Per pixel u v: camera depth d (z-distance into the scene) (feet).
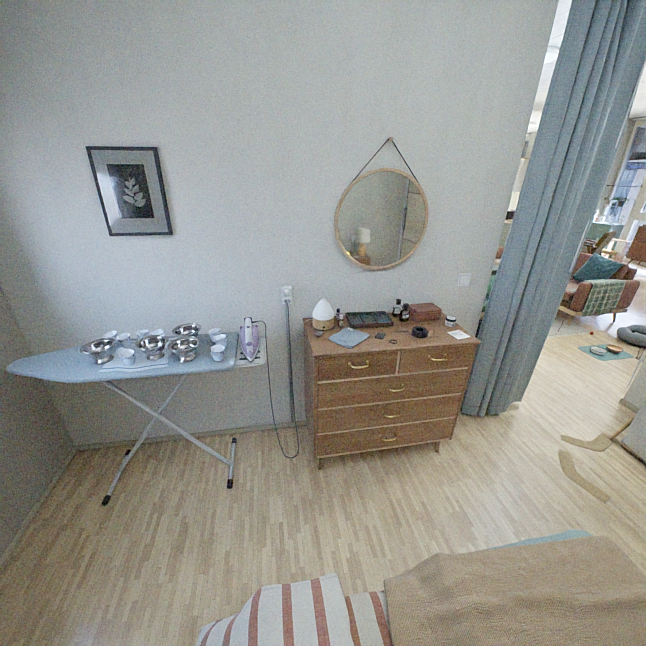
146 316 5.775
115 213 4.902
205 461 6.594
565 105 5.061
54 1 3.797
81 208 4.838
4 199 4.603
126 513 5.535
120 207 4.878
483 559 3.284
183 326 5.513
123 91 4.312
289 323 6.361
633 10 4.619
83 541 5.084
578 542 3.423
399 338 5.543
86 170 4.635
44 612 4.218
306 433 7.362
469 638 2.696
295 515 5.567
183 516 5.512
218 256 5.534
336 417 5.725
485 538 5.231
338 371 5.273
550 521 5.494
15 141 4.331
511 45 4.888
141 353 5.142
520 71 5.075
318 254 5.839
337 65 4.619
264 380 6.863
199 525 5.374
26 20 3.824
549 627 2.737
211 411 6.978
